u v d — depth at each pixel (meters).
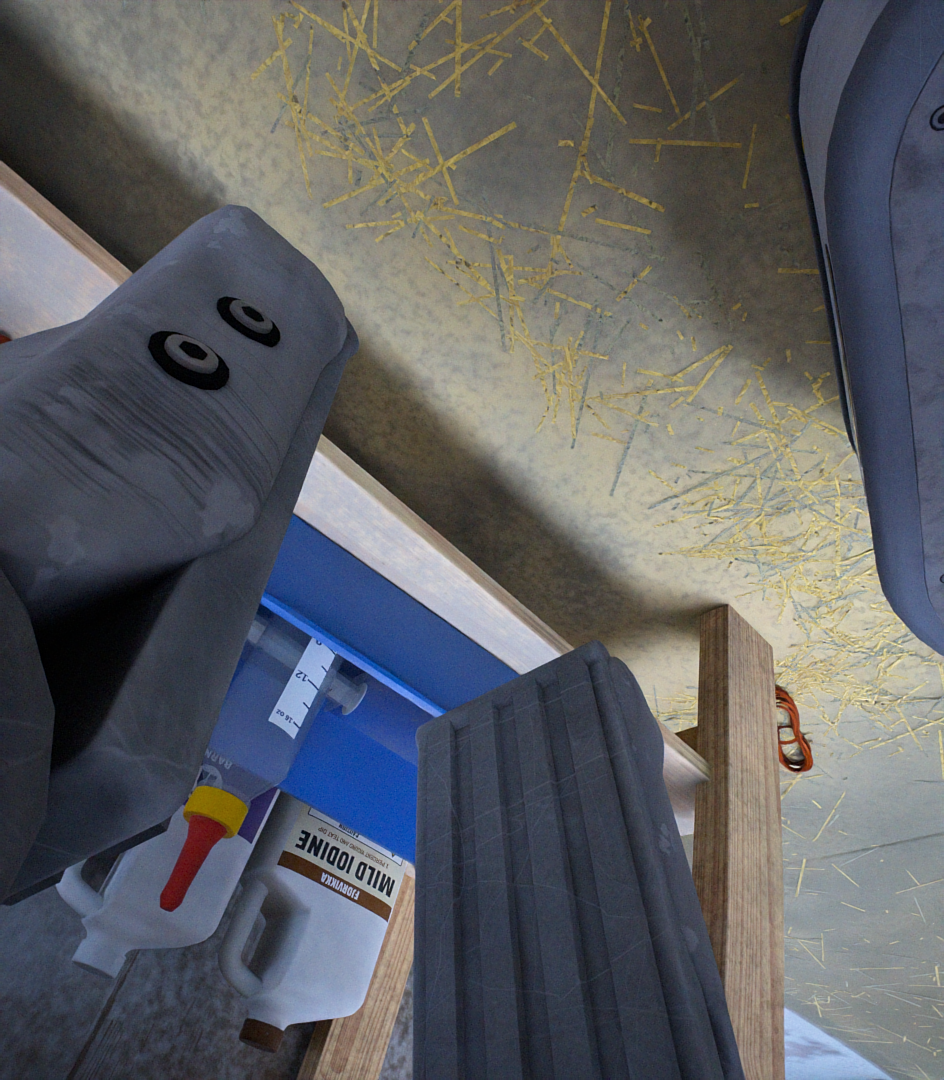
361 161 0.581
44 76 0.587
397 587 0.593
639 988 0.051
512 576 0.873
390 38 0.514
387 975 0.934
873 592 0.763
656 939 0.053
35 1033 0.705
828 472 0.678
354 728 0.759
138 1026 0.764
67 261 0.448
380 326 0.681
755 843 0.653
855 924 1.298
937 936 1.266
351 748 0.751
